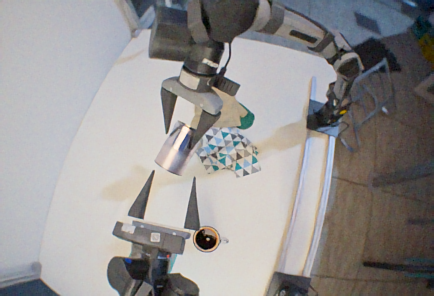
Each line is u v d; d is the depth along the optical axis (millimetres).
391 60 1712
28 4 330
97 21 654
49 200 649
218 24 204
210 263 577
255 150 678
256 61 819
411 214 1227
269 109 739
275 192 641
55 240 603
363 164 1407
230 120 711
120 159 704
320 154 673
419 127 1481
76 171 697
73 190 671
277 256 573
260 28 232
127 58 876
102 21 682
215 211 631
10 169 443
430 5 2101
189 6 220
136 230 278
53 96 580
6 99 383
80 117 760
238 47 852
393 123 1509
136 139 727
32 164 542
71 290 534
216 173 671
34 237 560
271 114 732
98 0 601
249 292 538
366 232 1232
